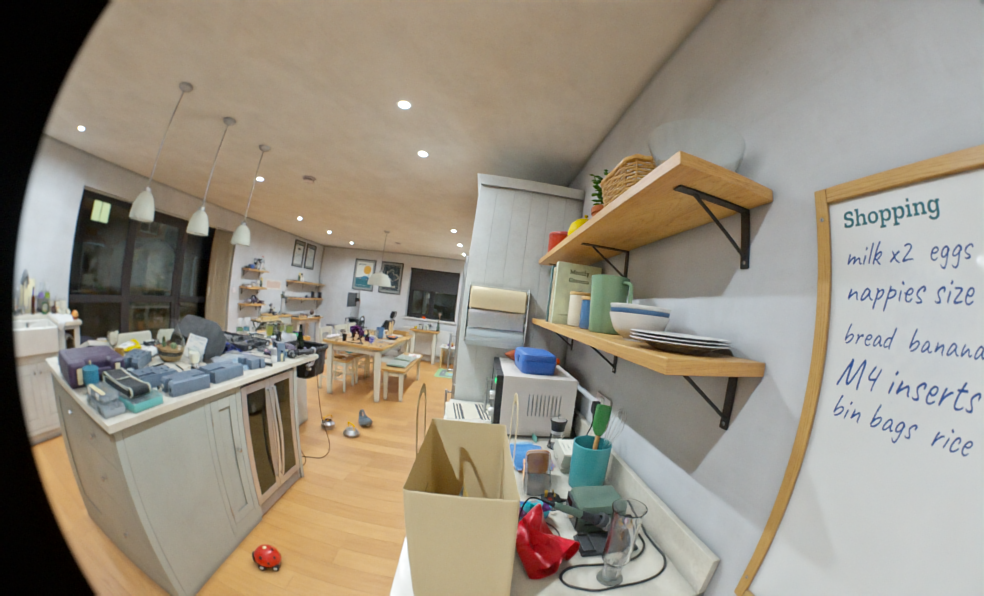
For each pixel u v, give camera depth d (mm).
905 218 219
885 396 238
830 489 282
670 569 537
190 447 713
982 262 111
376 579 1102
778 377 447
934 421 158
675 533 585
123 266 1335
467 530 380
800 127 397
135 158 957
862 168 286
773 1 365
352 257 6762
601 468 905
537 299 1802
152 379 630
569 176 2120
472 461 677
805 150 395
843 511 247
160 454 518
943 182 152
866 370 274
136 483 341
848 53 248
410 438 2983
